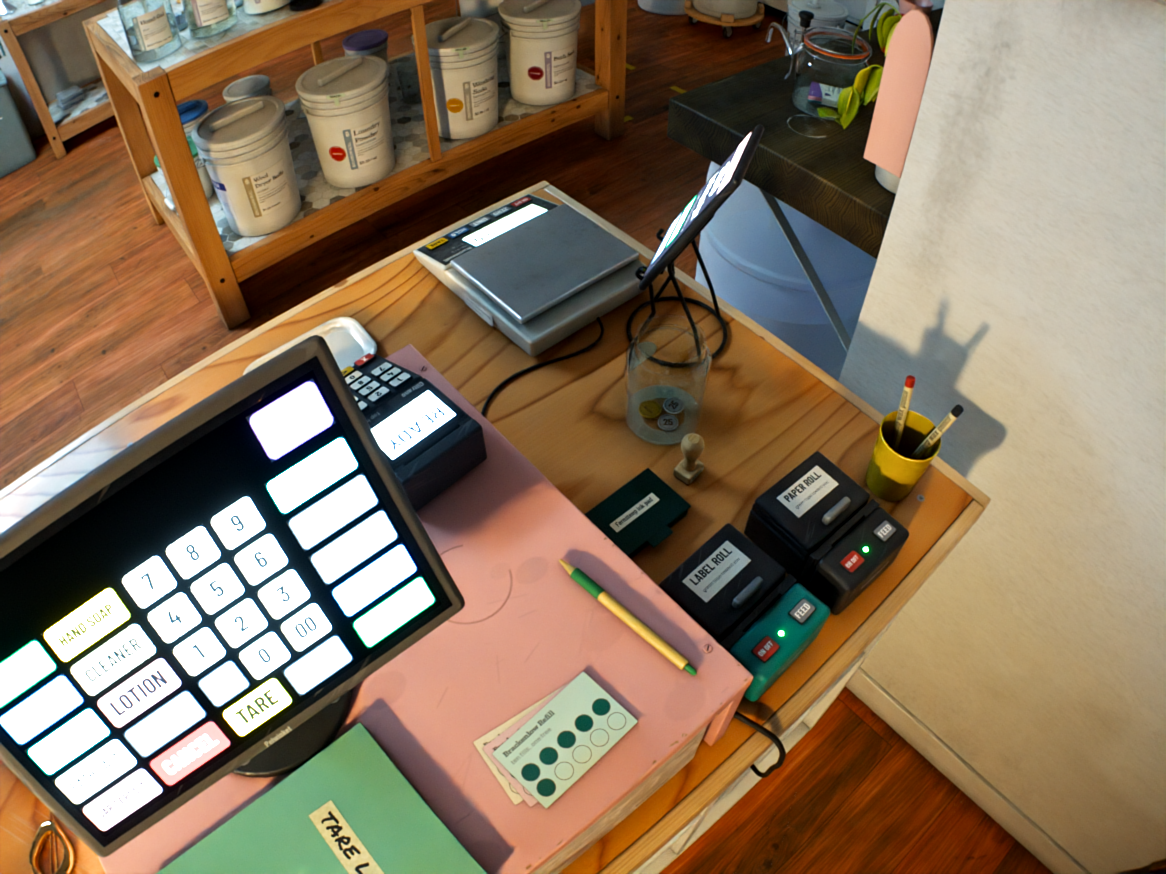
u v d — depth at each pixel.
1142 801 1.084
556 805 0.501
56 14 2.861
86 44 3.412
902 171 0.948
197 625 0.407
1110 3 0.591
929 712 1.501
